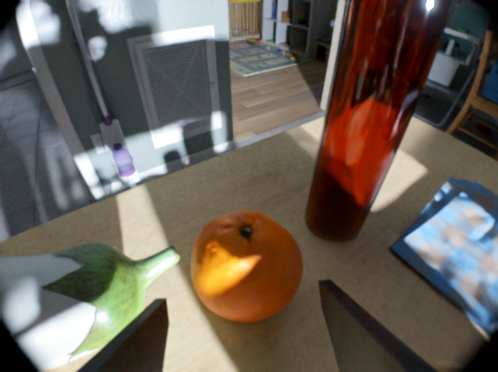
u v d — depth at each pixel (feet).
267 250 0.369
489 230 0.560
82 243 0.550
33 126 6.855
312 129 0.936
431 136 0.916
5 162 5.531
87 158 4.048
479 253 0.513
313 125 0.959
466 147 0.866
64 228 0.580
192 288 0.481
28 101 8.303
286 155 0.811
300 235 0.577
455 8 6.912
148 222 0.602
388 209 0.638
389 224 0.601
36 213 4.346
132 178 4.195
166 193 0.677
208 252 0.383
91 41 3.214
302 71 10.131
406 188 0.698
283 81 9.250
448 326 0.412
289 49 12.350
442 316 0.428
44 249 0.531
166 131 4.658
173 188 0.692
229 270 0.355
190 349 0.398
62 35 2.961
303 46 12.084
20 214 4.308
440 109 7.841
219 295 0.358
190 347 0.401
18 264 0.316
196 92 4.572
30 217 4.266
